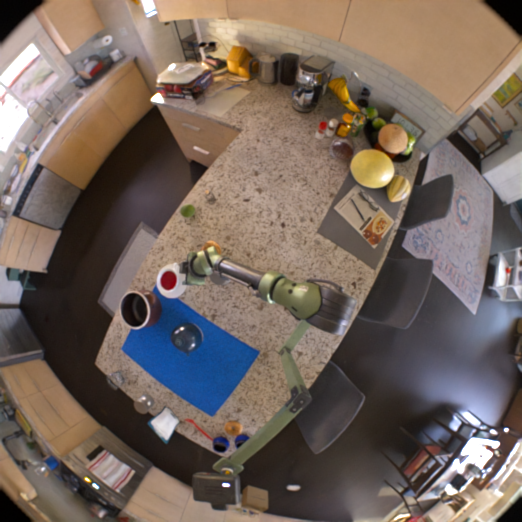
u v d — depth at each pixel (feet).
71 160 4.716
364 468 4.968
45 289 5.730
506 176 5.021
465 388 5.284
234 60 2.920
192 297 2.830
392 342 5.622
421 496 2.487
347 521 4.340
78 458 2.680
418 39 0.853
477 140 5.850
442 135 2.473
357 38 1.327
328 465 5.049
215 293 2.839
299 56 2.716
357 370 5.528
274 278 1.195
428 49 0.892
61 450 2.538
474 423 4.932
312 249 2.917
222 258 1.507
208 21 2.292
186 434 2.556
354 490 4.776
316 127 3.183
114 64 3.716
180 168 6.266
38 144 3.632
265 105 3.245
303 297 1.095
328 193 3.021
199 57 7.210
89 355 5.478
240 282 1.339
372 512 4.379
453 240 6.026
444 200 2.876
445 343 5.578
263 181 3.037
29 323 5.512
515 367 5.198
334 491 4.811
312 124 3.191
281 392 2.674
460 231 6.078
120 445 4.655
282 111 3.226
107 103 4.528
